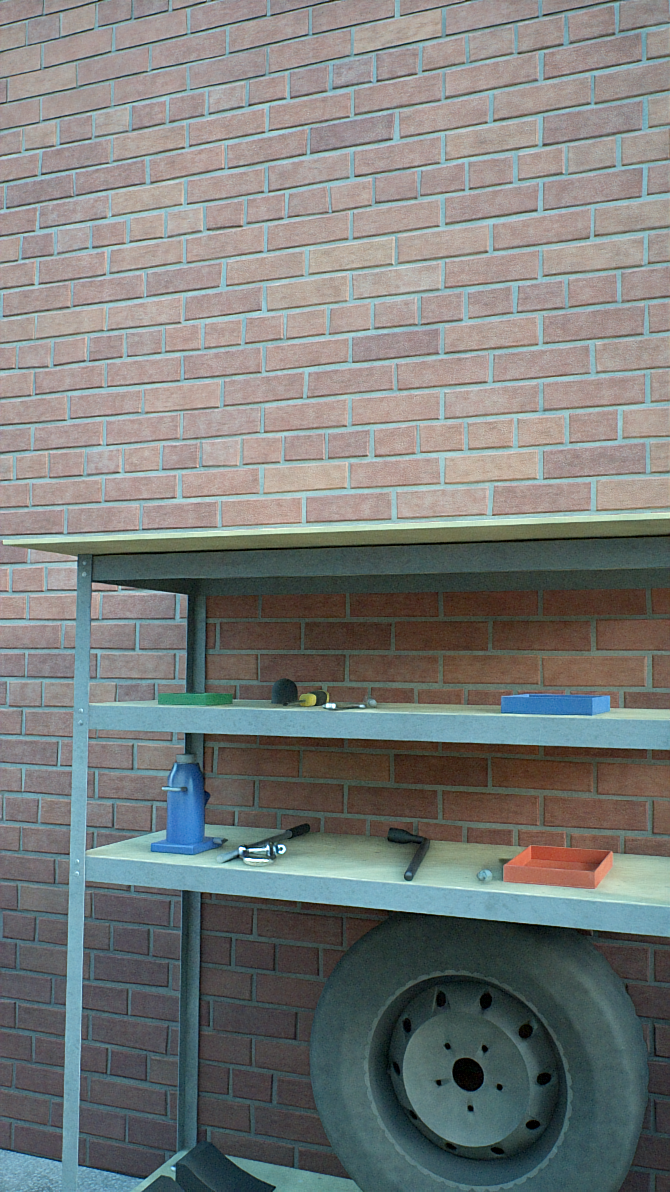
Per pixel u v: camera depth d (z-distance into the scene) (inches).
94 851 86.78
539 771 91.65
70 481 111.01
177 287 107.73
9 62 117.35
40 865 109.46
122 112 111.50
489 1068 84.08
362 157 101.21
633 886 74.94
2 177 116.68
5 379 114.86
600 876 76.40
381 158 100.48
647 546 70.76
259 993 99.81
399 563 76.97
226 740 102.65
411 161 99.38
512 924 82.96
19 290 115.00
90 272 111.72
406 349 98.40
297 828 95.21
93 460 110.12
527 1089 82.24
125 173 110.90
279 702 91.47
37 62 115.95
